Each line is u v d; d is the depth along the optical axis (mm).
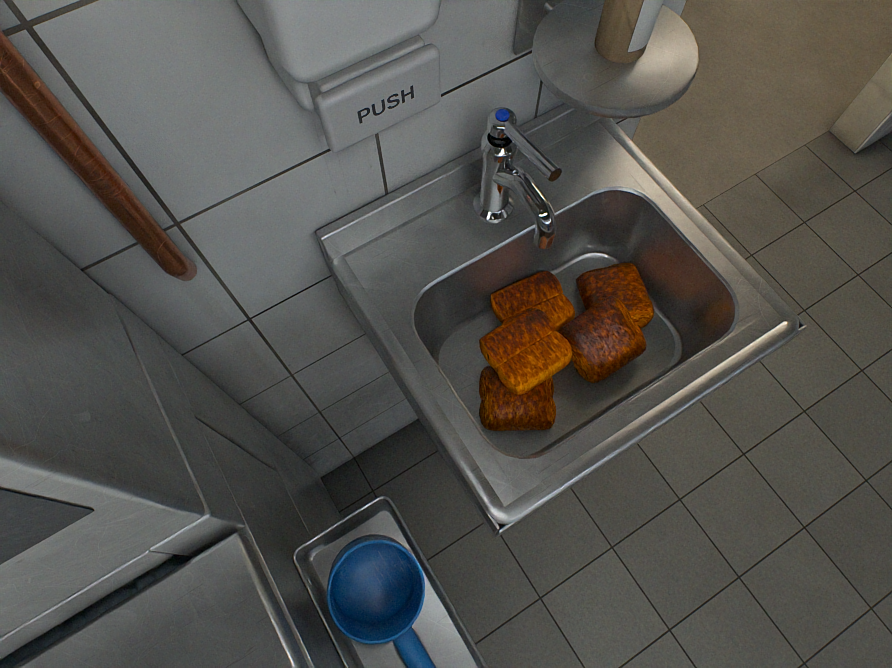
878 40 1957
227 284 633
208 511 454
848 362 1526
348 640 625
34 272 383
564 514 1390
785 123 1828
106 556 402
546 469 585
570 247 786
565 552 1357
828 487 1406
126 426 387
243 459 667
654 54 515
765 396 1494
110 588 461
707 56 1939
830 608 1307
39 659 465
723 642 1283
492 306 754
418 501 1405
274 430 1031
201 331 675
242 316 696
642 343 714
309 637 522
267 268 648
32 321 339
